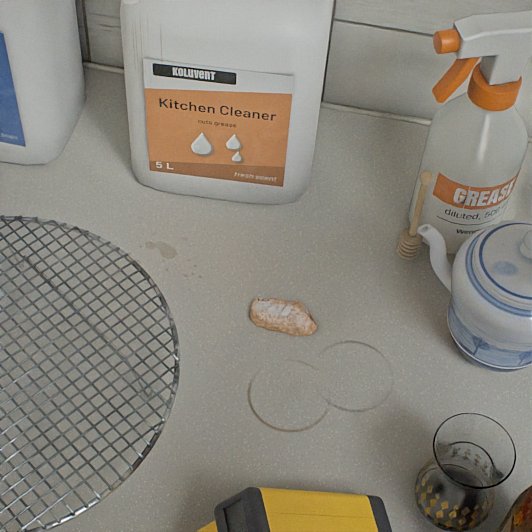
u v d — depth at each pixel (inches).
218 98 34.36
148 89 34.42
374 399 33.92
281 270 36.93
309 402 33.74
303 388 34.05
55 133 38.43
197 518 31.15
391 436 33.13
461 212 35.61
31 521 29.04
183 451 32.47
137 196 38.70
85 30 41.60
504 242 31.79
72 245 37.17
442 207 35.79
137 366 34.26
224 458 32.39
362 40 39.18
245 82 33.63
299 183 37.88
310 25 32.21
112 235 37.53
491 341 32.46
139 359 32.52
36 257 36.77
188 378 34.07
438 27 38.05
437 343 35.36
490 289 31.42
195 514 31.23
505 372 34.78
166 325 35.29
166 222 38.01
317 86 34.39
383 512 29.97
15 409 31.15
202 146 36.32
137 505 31.31
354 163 40.23
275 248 37.52
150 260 36.93
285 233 37.96
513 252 31.50
